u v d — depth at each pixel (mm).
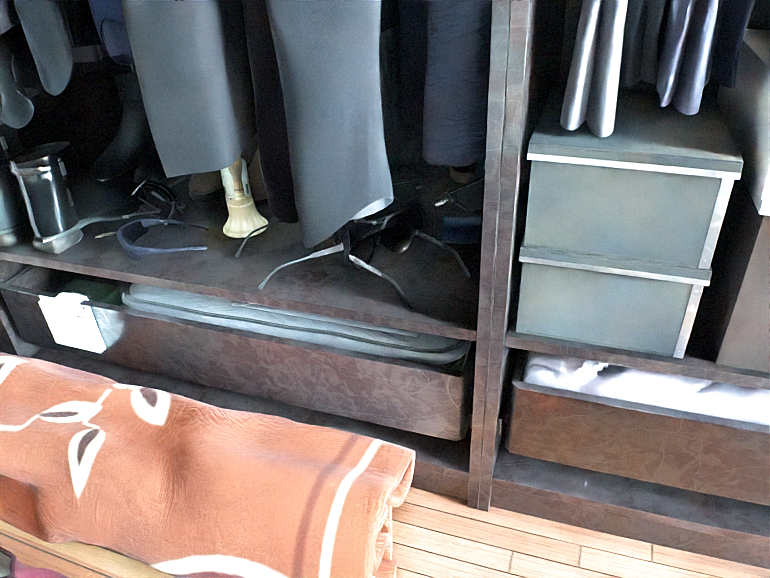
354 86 613
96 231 1106
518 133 633
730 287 702
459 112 701
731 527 837
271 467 830
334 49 591
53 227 1014
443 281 907
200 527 820
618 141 642
